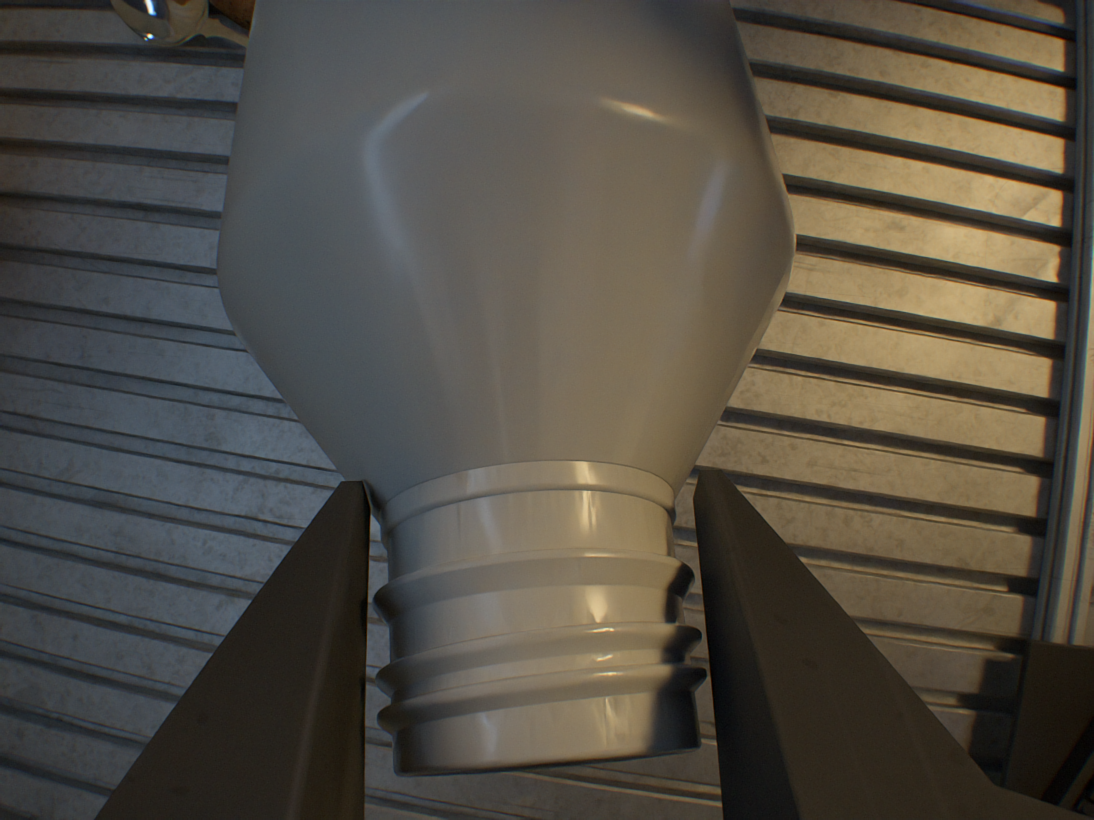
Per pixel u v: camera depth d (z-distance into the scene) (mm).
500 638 77
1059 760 378
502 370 83
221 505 425
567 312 83
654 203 84
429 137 79
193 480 427
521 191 80
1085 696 380
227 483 426
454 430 85
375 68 82
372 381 87
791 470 419
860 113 432
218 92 443
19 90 449
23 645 423
